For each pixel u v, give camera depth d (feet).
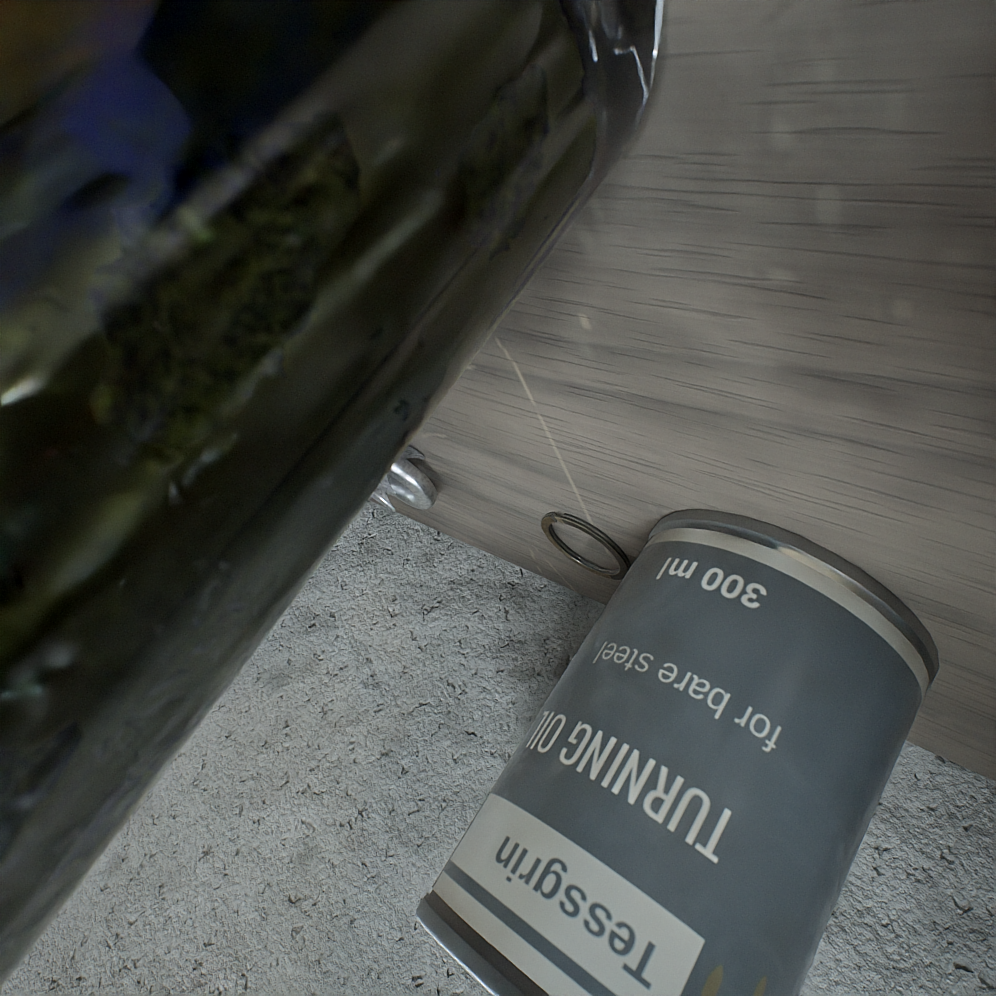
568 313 0.564
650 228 0.456
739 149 0.385
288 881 0.954
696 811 0.534
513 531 0.980
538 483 0.823
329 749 1.038
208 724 1.131
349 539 1.248
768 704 0.562
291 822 0.997
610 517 0.786
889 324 0.415
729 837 0.529
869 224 0.378
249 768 1.064
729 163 0.394
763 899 0.526
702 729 0.556
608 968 0.498
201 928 0.960
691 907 0.513
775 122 0.365
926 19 0.303
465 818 0.922
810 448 0.527
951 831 0.762
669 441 0.617
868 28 0.316
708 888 0.518
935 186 0.347
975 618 0.572
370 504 1.278
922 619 0.611
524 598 1.070
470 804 0.930
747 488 0.606
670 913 0.511
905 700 0.606
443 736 0.992
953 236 0.360
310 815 0.993
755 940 0.520
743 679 0.569
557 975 0.500
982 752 0.723
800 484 0.564
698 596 0.611
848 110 0.343
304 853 0.967
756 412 0.530
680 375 0.545
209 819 1.041
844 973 0.728
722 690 0.567
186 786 1.083
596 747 0.572
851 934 0.742
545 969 0.502
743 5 0.335
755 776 0.544
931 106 0.324
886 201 0.364
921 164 0.343
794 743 0.556
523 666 1.010
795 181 0.382
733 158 0.391
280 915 0.934
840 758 0.566
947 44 0.305
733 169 0.396
